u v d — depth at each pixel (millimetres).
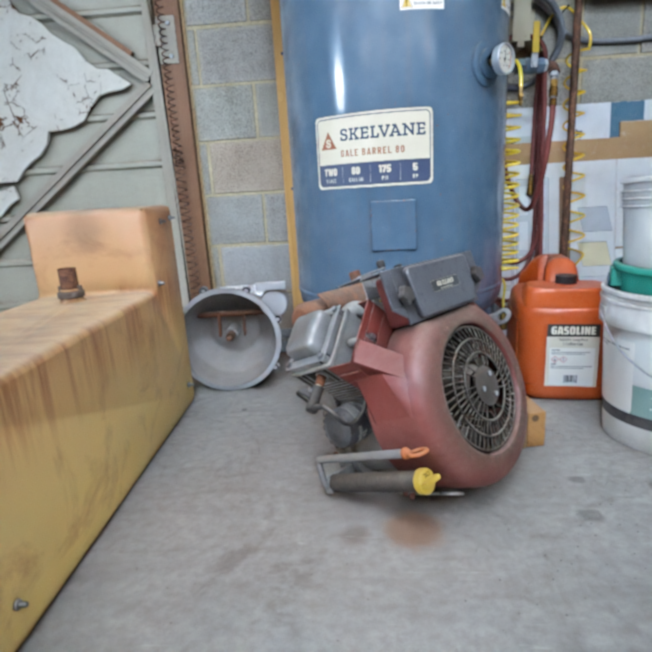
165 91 1939
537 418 1148
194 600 778
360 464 1034
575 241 1939
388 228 1248
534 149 1889
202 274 2115
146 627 734
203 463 1180
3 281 2256
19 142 2066
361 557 848
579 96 1912
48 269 1258
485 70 1193
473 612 727
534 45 1403
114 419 1014
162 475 1139
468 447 856
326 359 890
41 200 2112
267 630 717
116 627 737
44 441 779
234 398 1551
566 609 722
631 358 1090
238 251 2121
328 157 1271
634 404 1106
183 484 1098
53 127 2045
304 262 1451
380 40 1147
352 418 942
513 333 1504
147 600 784
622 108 1881
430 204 1235
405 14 1128
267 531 928
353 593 774
